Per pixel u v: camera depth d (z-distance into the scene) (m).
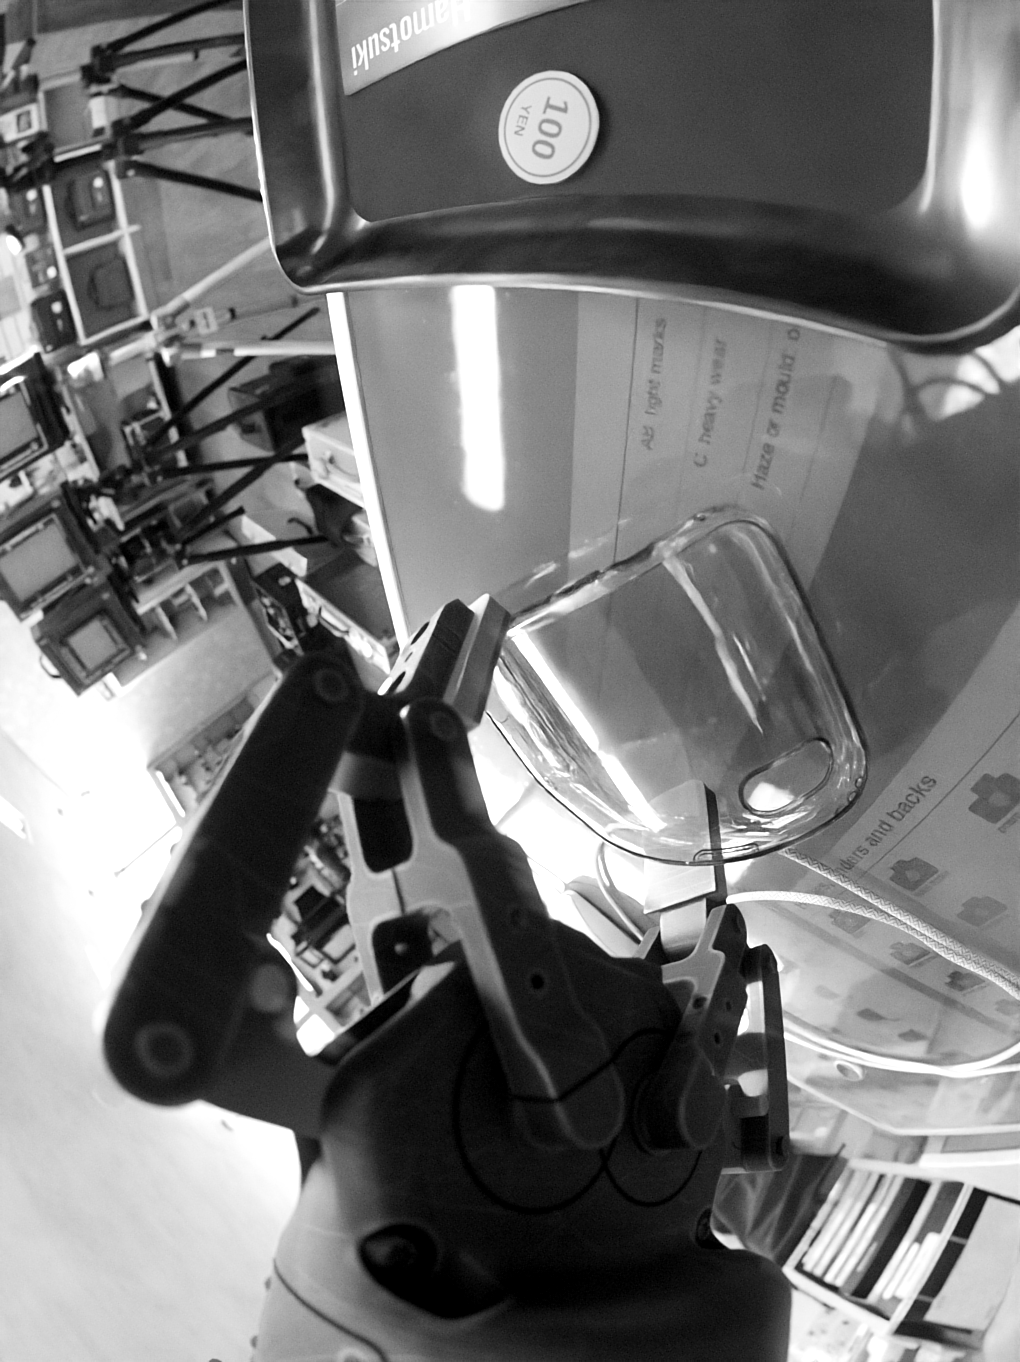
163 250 2.006
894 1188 0.596
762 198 0.057
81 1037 1.441
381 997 0.071
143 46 0.602
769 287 0.055
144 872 3.663
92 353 0.801
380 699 0.080
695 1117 0.059
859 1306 0.417
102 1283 0.406
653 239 0.068
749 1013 0.103
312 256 0.110
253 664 4.916
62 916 2.117
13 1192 0.456
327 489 1.513
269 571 2.934
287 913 3.685
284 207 0.100
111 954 2.365
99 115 1.387
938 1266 0.320
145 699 3.998
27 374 0.604
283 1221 1.392
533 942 0.063
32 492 0.921
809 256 0.056
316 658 0.069
